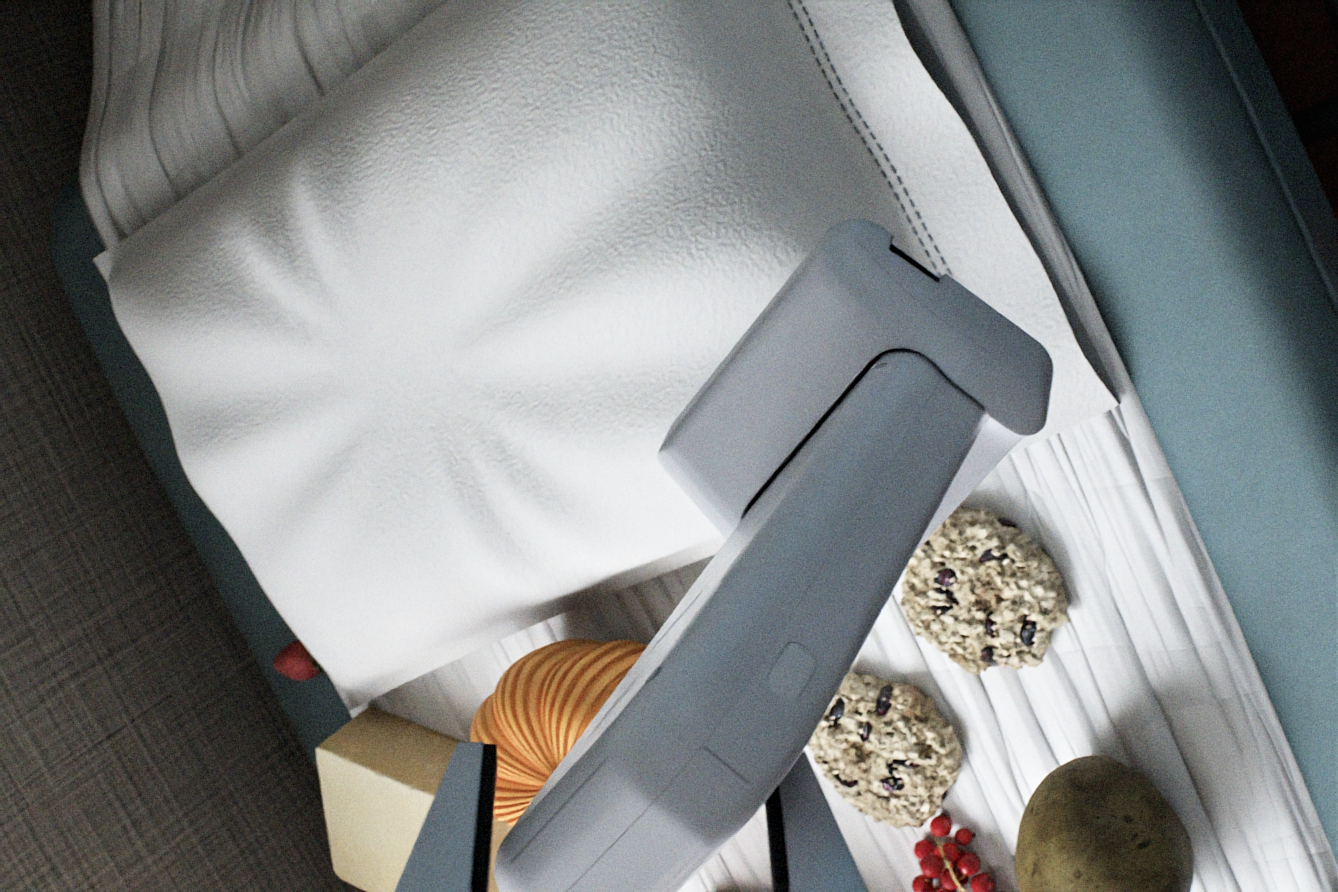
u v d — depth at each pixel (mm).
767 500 345
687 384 738
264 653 1060
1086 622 761
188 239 880
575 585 840
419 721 1004
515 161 731
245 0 911
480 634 923
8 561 1047
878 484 322
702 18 704
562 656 864
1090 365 714
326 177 795
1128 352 709
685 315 724
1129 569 741
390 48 817
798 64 716
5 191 1108
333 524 865
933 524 389
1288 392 681
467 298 777
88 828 1036
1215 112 666
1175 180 673
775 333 377
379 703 1016
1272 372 681
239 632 1151
